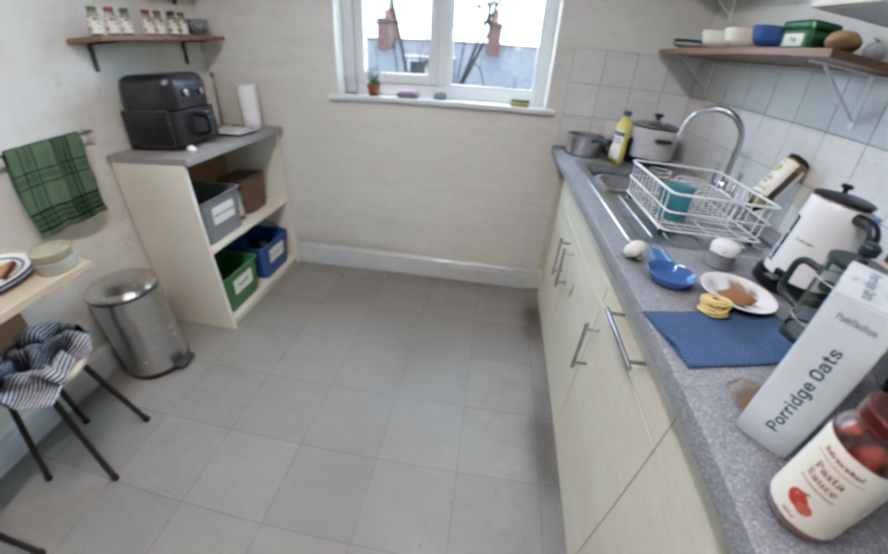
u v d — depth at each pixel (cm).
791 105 100.8
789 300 59.8
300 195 225.0
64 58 117.9
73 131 127.2
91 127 134.1
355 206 223.8
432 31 176.7
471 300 221.7
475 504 120.3
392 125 193.8
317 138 203.5
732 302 62.2
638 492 63.5
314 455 132.1
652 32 152.7
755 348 56.4
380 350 181.3
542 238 217.0
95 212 136.1
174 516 109.1
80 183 127.7
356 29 180.7
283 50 179.8
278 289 220.8
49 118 117.3
